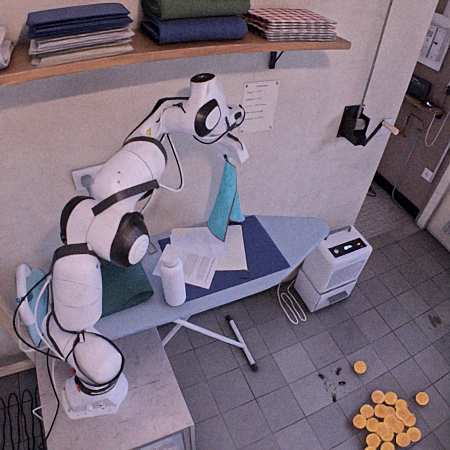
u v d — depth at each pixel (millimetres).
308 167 1609
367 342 1985
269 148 1428
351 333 2029
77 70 703
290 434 1597
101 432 964
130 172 697
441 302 2208
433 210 2594
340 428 1618
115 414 1009
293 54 1163
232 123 1014
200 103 873
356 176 1819
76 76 925
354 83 1365
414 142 2648
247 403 1708
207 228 1379
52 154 1055
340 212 1996
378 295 2241
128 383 1087
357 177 1830
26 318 962
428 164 2574
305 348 1951
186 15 741
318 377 1823
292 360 1894
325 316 2113
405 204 2896
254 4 984
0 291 1339
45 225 1225
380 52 1301
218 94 912
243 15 943
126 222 689
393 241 2620
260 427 1620
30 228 1204
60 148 1054
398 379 1811
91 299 711
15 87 869
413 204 2818
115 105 1038
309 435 1593
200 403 1697
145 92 1050
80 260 673
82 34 683
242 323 2057
